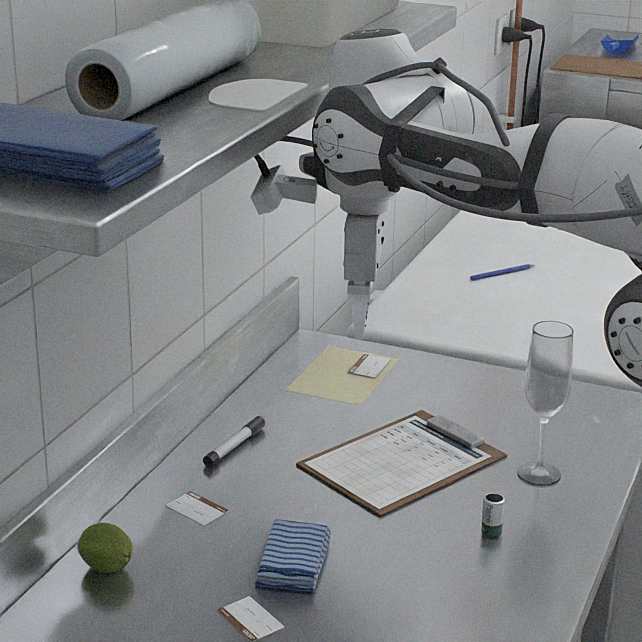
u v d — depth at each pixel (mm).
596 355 2185
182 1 1705
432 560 1627
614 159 1181
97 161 1162
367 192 1481
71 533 1635
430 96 1354
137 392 1775
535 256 2576
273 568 1567
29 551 1550
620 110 3348
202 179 1257
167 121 1366
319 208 2276
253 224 2032
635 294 1121
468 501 1749
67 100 1432
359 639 1487
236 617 1516
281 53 1641
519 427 1931
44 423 1571
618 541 2077
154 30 1400
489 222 2743
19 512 1554
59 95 1449
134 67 1330
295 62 1600
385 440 1880
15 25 1383
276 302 2117
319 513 1717
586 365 2151
